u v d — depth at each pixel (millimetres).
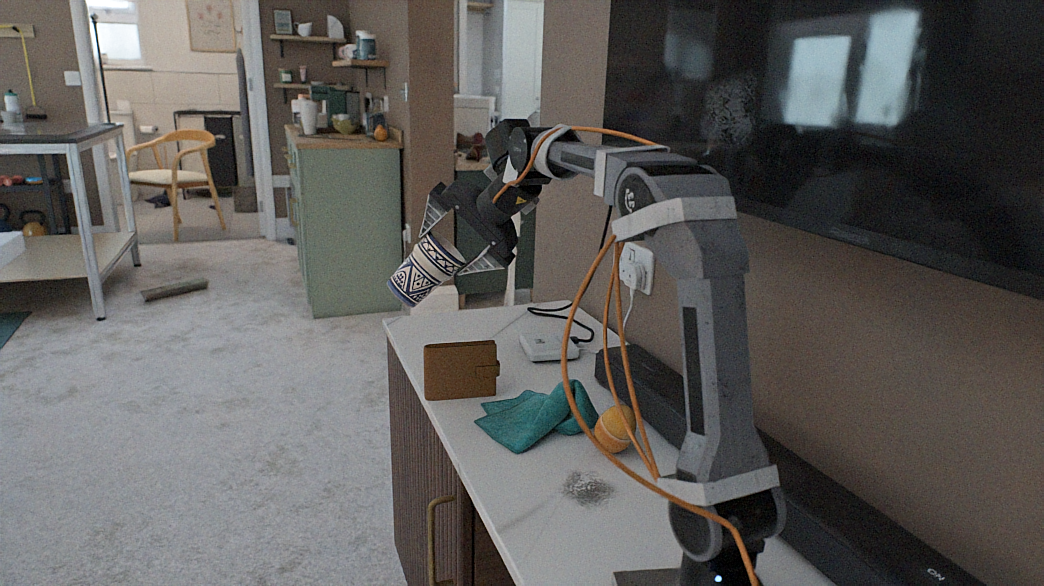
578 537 734
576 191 1516
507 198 872
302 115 3524
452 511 949
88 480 1971
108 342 2977
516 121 869
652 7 964
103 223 4460
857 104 648
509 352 1232
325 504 1911
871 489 814
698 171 585
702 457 537
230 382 2641
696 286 535
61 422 2288
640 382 993
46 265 3304
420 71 3060
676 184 554
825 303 859
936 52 567
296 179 3405
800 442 921
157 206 5931
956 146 558
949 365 705
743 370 546
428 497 1115
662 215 543
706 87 865
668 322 1207
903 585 595
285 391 2585
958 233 563
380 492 1978
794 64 720
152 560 1659
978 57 534
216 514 1846
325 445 2218
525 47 7092
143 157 6482
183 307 3458
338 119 3590
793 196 738
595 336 1327
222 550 1707
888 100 616
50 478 1972
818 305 870
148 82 6312
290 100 4689
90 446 2150
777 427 962
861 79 641
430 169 3216
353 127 3594
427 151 3184
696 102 887
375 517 1864
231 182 6510
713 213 548
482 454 891
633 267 1248
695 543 544
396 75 3308
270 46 4538
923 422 739
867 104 638
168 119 6470
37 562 1632
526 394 1041
